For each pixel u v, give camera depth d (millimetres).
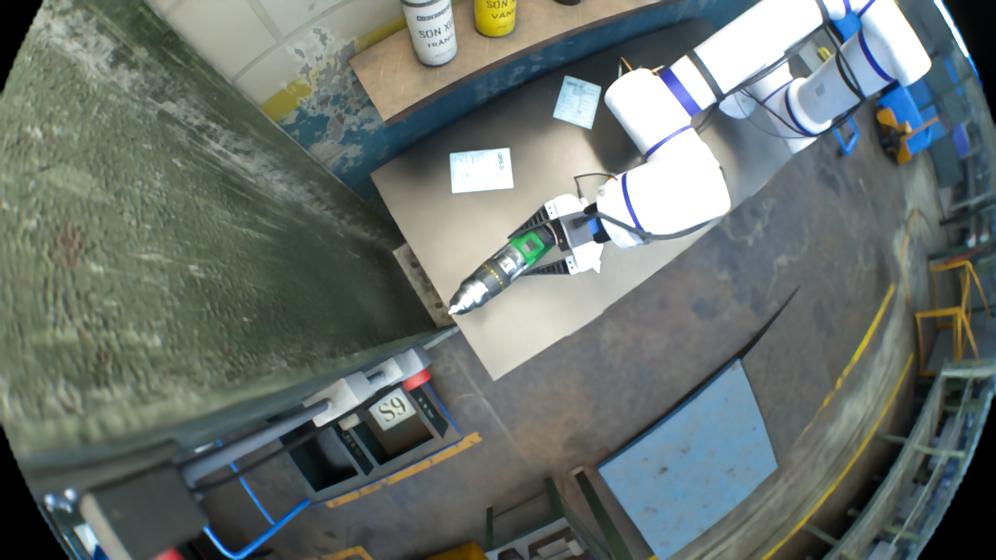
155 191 295
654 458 1591
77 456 52
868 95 390
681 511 1541
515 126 993
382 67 568
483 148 986
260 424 1478
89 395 112
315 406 433
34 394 50
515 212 964
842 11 269
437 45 508
